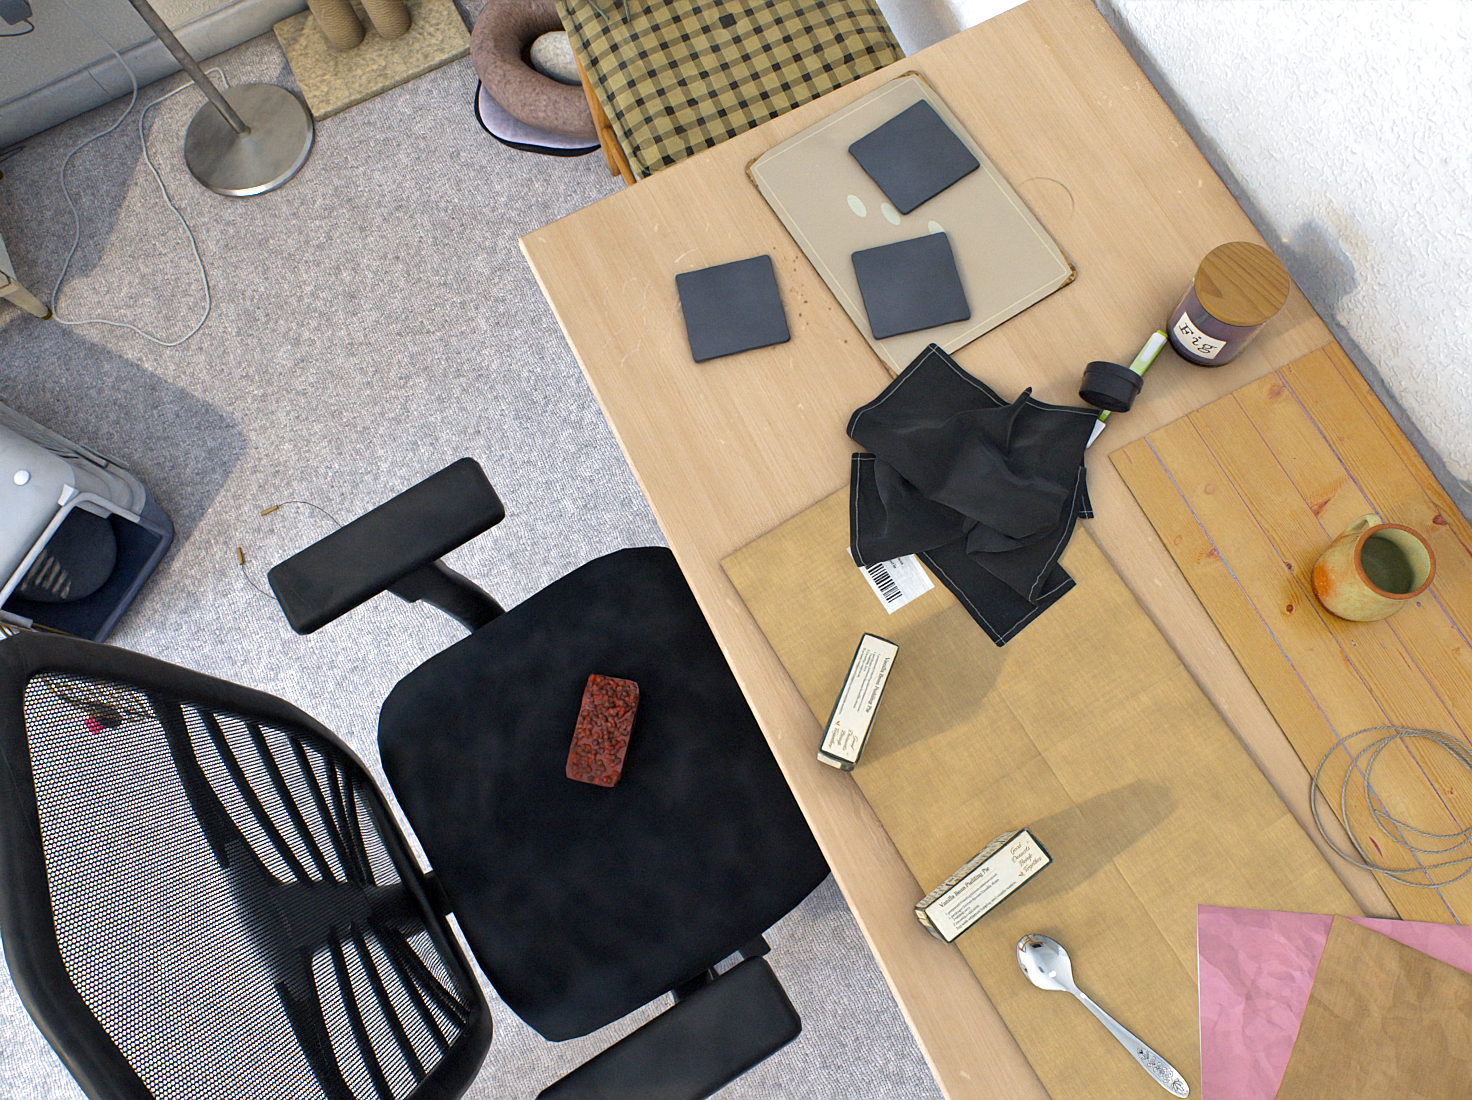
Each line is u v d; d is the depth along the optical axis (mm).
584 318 1107
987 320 1079
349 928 1022
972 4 1473
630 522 1834
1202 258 1089
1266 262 977
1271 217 1102
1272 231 1111
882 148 1129
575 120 1940
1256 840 938
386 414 1909
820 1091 1592
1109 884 935
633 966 1212
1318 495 1018
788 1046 1610
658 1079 974
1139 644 987
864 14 1501
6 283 1821
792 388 1076
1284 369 1052
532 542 1834
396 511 1128
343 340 1951
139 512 1737
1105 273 1091
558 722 1283
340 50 2088
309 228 2015
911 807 960
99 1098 699
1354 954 908
